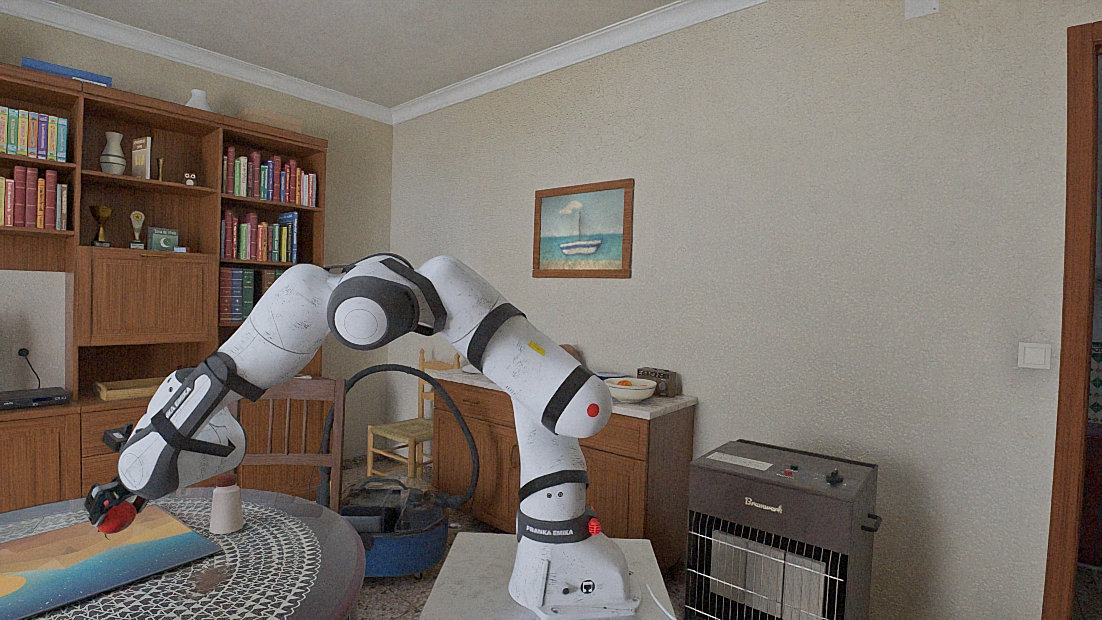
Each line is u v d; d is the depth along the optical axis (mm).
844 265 1899
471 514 2597
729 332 2180
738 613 1446
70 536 963
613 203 2538
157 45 2655
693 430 2275
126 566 871
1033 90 1548
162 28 2546
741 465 1455
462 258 3285
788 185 2028
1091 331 1491
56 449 2093
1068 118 1487
